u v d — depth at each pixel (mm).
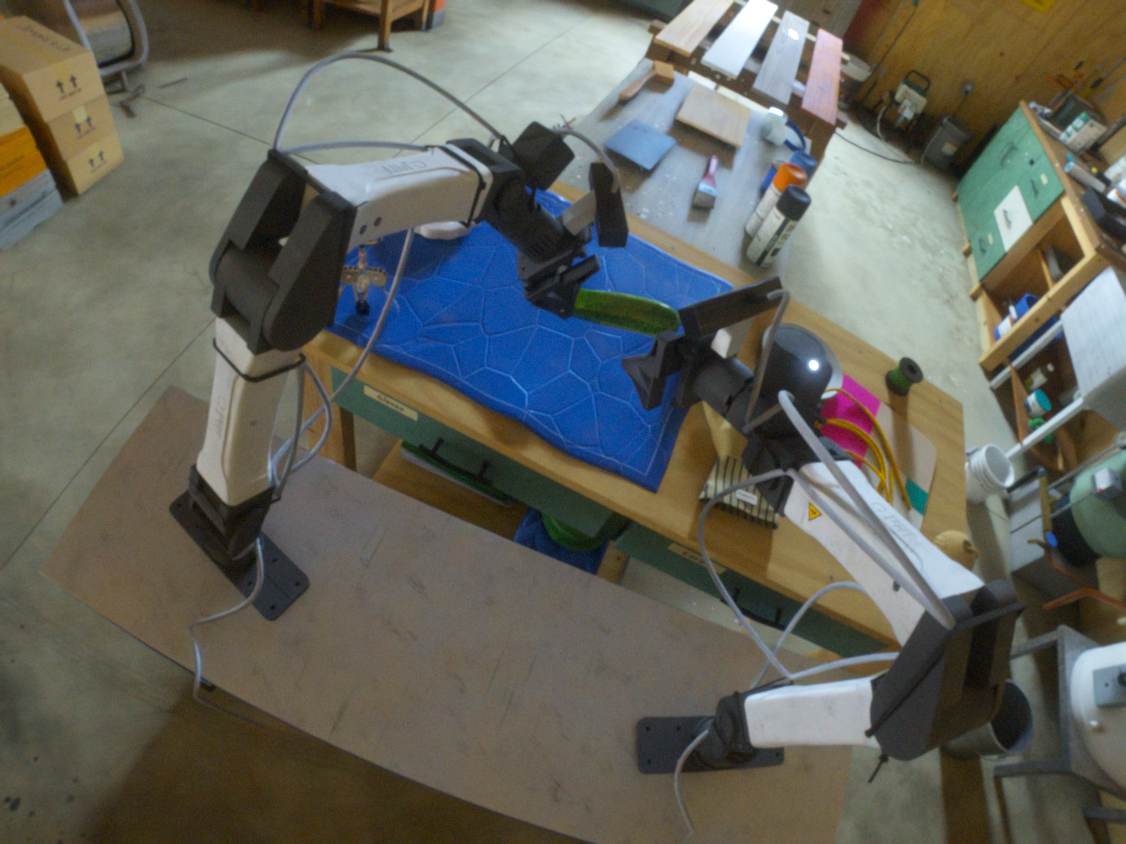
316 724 611
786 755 713
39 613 1232
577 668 718
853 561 459
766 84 2005
